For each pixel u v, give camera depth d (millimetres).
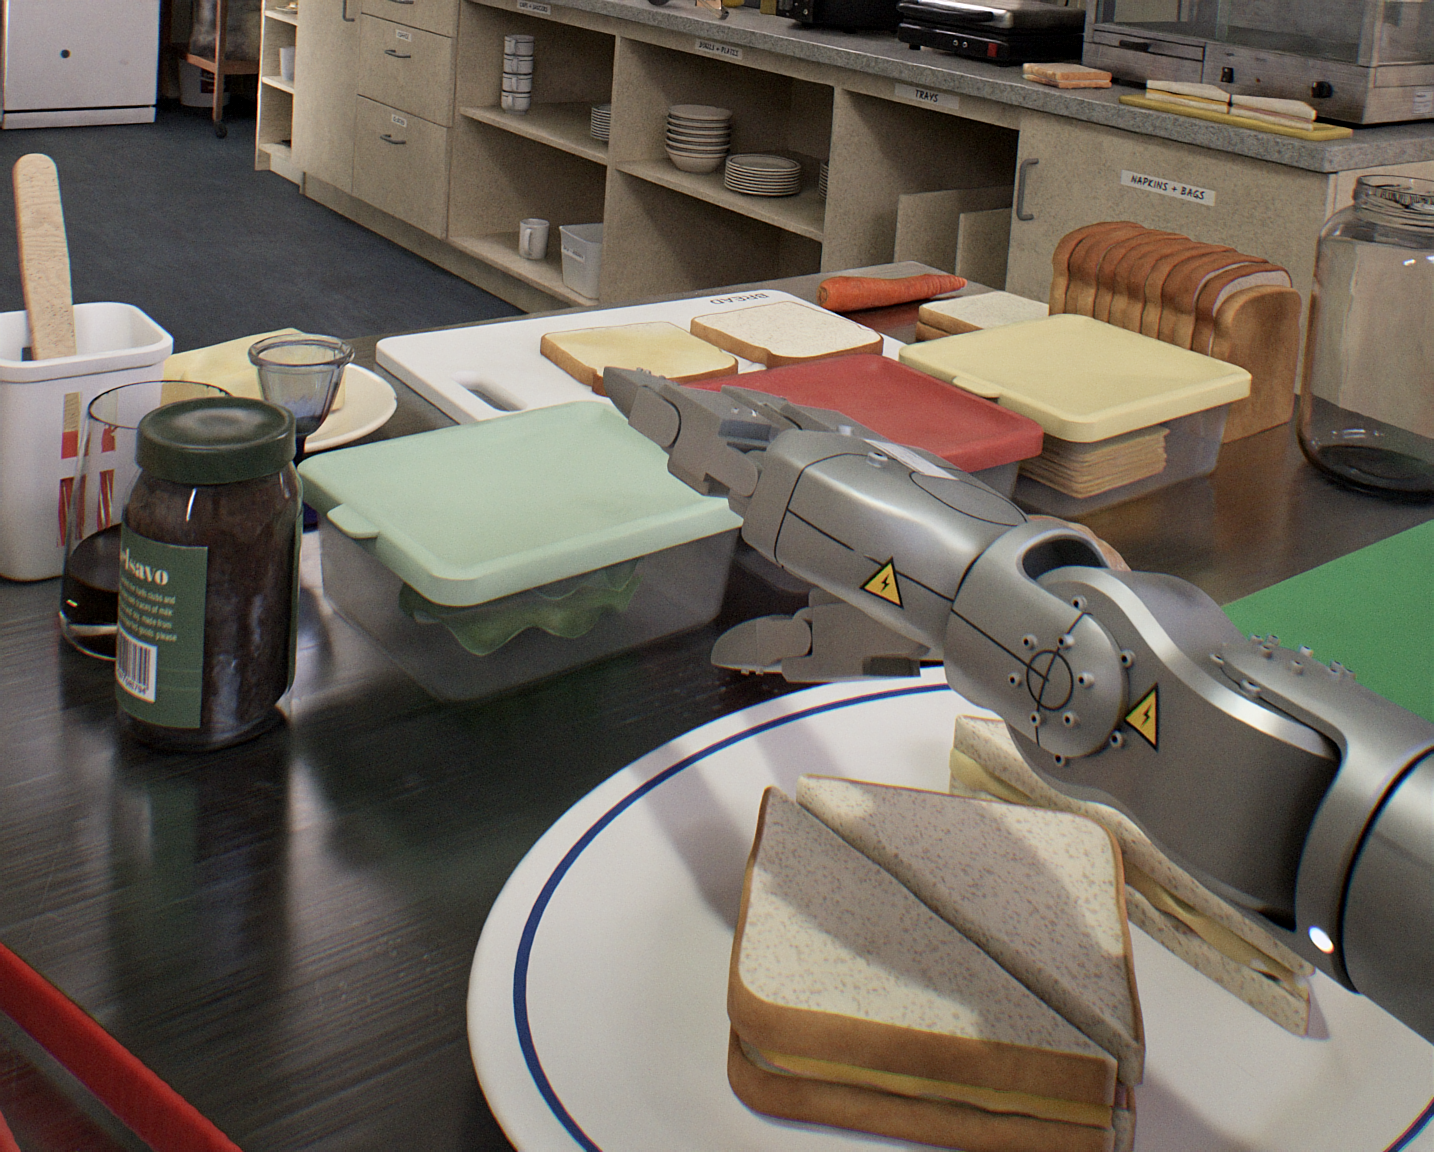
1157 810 377
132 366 747
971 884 503
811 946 469
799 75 3307
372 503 710
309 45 5277
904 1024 440
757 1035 443
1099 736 396
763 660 508
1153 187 2571
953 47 3091
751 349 1101
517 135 4640
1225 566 850
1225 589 821
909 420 866
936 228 3186
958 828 531
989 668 422
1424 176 2485
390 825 578
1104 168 2651
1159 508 923
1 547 738
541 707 664
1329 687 372
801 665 495
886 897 494
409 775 609
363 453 751
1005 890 501
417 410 998
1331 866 340
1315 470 1002
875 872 506
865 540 458
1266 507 935
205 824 571
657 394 545
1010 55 2992
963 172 3454
